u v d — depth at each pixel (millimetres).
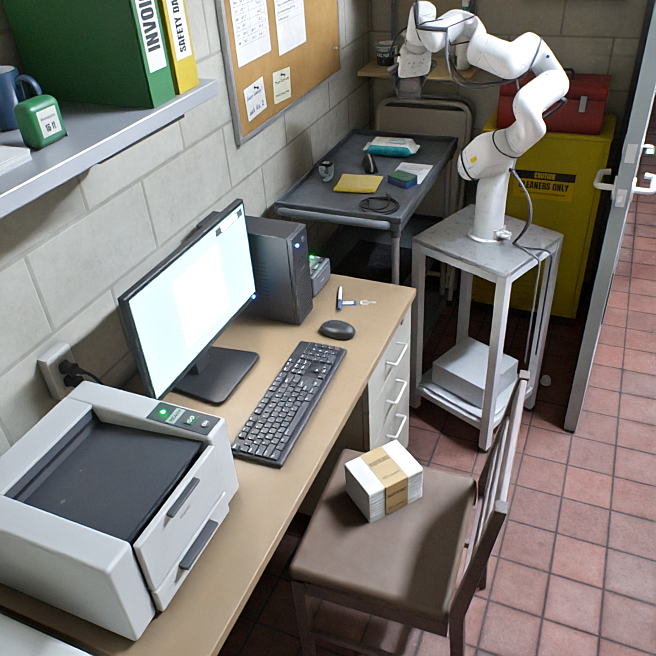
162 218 1757
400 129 2996
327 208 2155
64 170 984
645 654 1798
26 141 1014
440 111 2895
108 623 1126
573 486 2283
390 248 2693
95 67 1172
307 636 1708
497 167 1974
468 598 1367
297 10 2210
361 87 2938
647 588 1956
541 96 1689
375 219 2103
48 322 1444
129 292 1329
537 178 2675
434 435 2524
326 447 1488
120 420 1318
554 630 1868
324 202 2244
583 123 2502
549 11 2578
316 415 1575
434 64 2062
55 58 1196
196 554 1201
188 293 1517
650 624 1866
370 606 1530
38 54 1206
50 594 1159
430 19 1841
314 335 1843
